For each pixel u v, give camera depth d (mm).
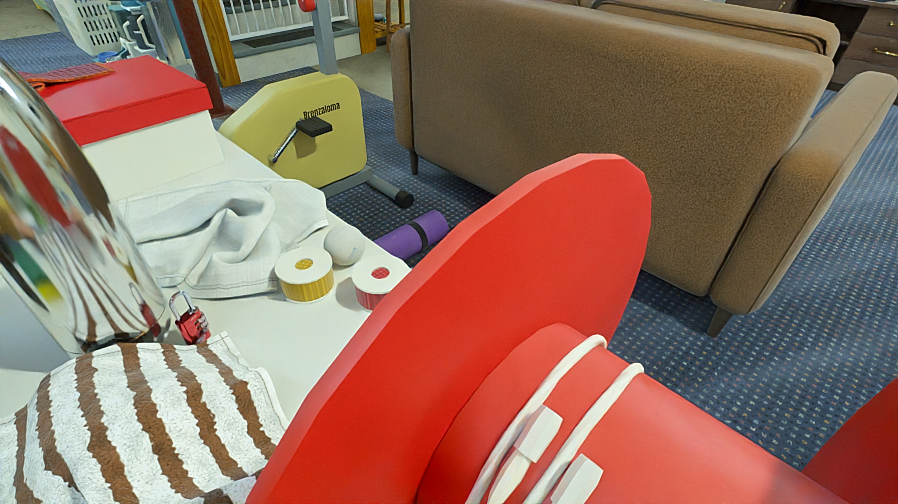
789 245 1041
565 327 162
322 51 1513
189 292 398
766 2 2987
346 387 88
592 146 1273
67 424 258
